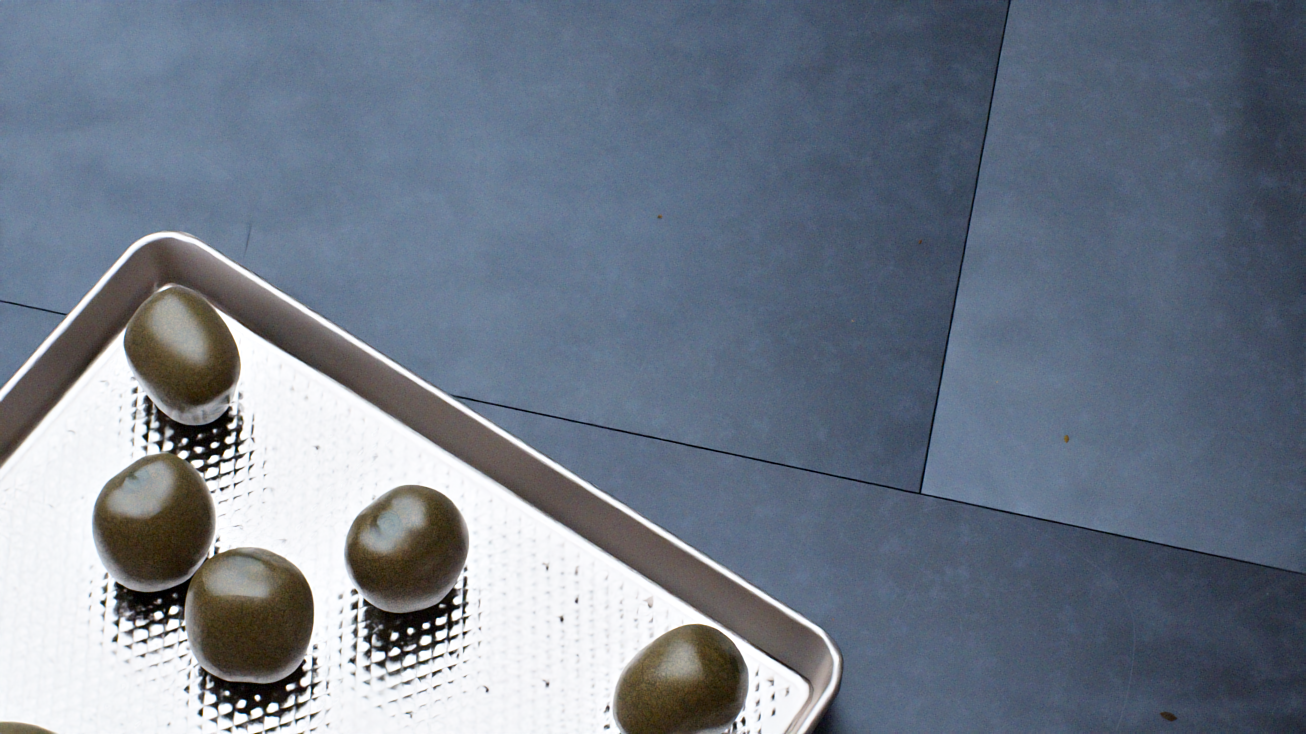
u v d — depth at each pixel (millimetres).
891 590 1204
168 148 1306
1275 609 1204
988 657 1190
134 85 1323
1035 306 1276
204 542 1179
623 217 1294
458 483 1222
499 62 1335
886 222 1296
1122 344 1267
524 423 1239
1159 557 1215
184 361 1198
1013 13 1357
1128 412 1250
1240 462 1239
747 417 1244
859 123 1323
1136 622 1200
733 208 1298
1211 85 1339
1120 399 1253
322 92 1324
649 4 1354
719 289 1276
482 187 1300
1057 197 1306
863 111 1327
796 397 1249
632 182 1304
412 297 1270
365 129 1314
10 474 1219
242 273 1246
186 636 1184
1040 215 1300
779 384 1252
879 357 1261
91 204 1290
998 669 1187
